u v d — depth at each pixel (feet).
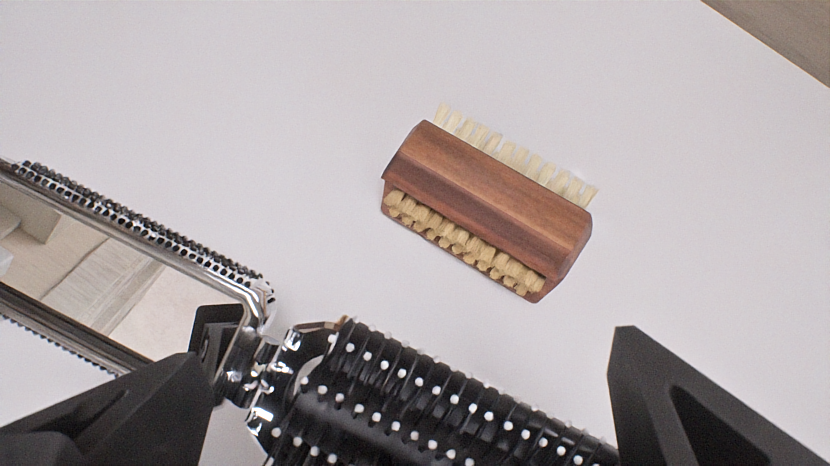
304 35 1.080
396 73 1.059
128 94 0.983
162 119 0.966
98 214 0.455
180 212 0.892
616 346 0.410
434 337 0.840
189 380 0.410
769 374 0.862
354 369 0.448
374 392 0.437
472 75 1.074
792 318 0.909
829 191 1.032
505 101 1.053
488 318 0.861
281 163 0.949
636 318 0.883
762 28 2.424
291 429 0.423
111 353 0.459
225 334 0.464
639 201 0.982
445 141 0.834
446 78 1.065
